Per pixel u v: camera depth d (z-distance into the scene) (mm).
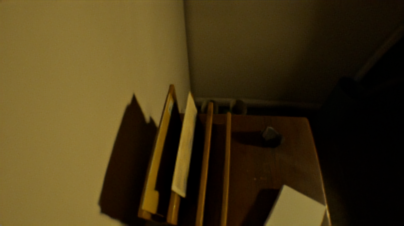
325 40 888
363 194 974
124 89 288
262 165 335
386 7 701
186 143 264
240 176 325
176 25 684
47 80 129
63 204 146
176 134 305
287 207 270
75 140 170
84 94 185
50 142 135
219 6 816
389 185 996
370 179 1026
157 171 226
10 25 96
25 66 108
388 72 1009
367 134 1231
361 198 962
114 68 250
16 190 103
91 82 196
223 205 252
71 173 161
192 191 282
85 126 189
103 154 228
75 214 161
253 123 388
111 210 239
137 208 343
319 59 1002
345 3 707
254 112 1376
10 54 97
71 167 162
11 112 100
